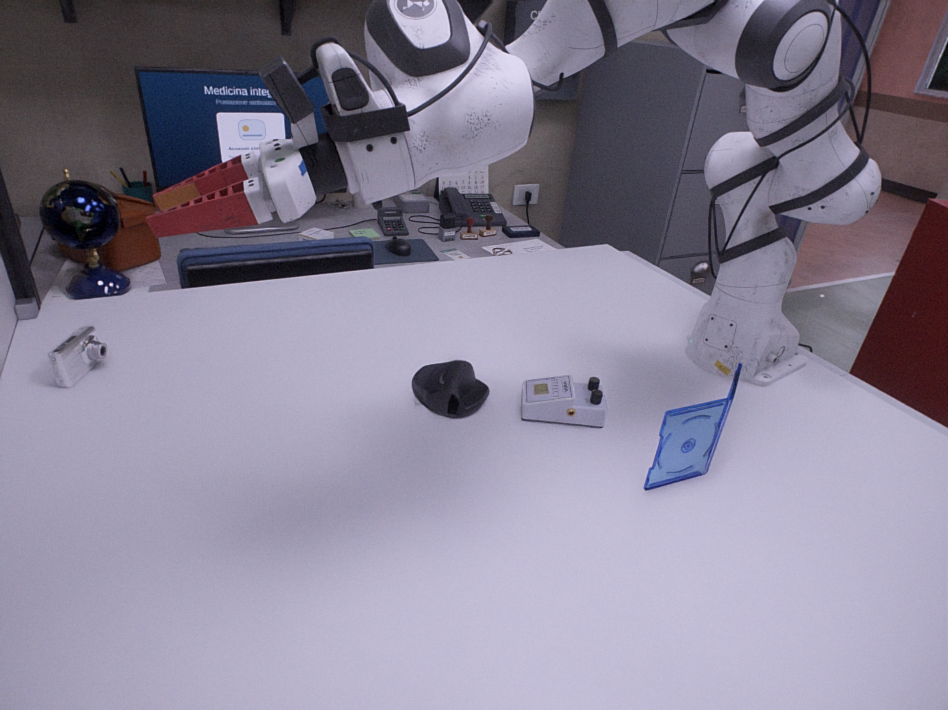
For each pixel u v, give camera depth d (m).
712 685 0.560
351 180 0.520
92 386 0.886
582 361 1.062
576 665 0.567
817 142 0.823
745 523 0.747
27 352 0.949
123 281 1.409
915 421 0.978
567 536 0.705
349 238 1.405
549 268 1.431
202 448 0.788
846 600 0.657
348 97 0.483
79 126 1.759
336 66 0.469
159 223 0.484
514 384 0.980
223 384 0.916
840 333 3.273
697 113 1.898
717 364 1.051
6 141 1.704
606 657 0.576
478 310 1.206
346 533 0.683
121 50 1.716
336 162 0.513
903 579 0.689
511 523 0.716
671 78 1.942
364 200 0.544
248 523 0.684
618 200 2.264
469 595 0.624
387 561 0.654
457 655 0.566
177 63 1.787
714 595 0.649
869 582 0.681
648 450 0.858
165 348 0.991
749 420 0.943
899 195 6.318
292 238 1.809
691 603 0.637
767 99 0.787
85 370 0.909
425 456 0.809
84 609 0.577
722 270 1.021
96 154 1.809
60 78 1.688
